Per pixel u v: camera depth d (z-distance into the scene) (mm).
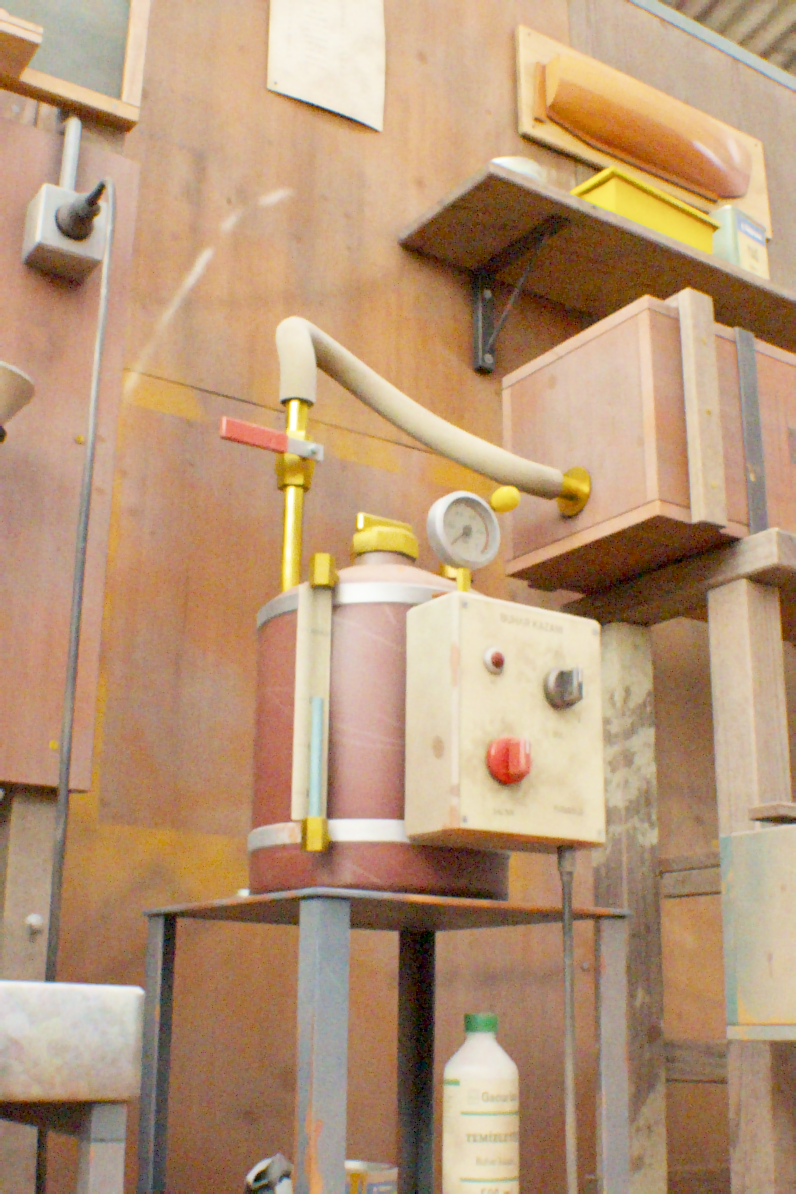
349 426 2025
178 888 1708
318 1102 1067
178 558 1819
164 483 1834
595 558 1653
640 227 2121
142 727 1734
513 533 1727
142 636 1764
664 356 1577
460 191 2027
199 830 1744
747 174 2673
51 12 1491
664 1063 1607
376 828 1228
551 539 1659
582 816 1229
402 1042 1497
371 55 2212
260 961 1747
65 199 1387
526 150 2380
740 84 2793
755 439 1628
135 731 1728
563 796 1223
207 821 1753
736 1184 1413
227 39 2072
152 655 1765
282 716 1301
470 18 2385
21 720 1285
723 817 1526
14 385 1234
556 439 1684
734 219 2362
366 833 1228
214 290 1950
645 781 1694
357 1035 1797
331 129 2143
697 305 1604
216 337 1933
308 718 1255
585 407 1647
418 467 2078
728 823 1518
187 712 1774
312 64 2146
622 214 2155
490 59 2387
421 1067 1496
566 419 1674
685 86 2684
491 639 1219
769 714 1533
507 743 1184
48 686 1308
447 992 1889
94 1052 900
